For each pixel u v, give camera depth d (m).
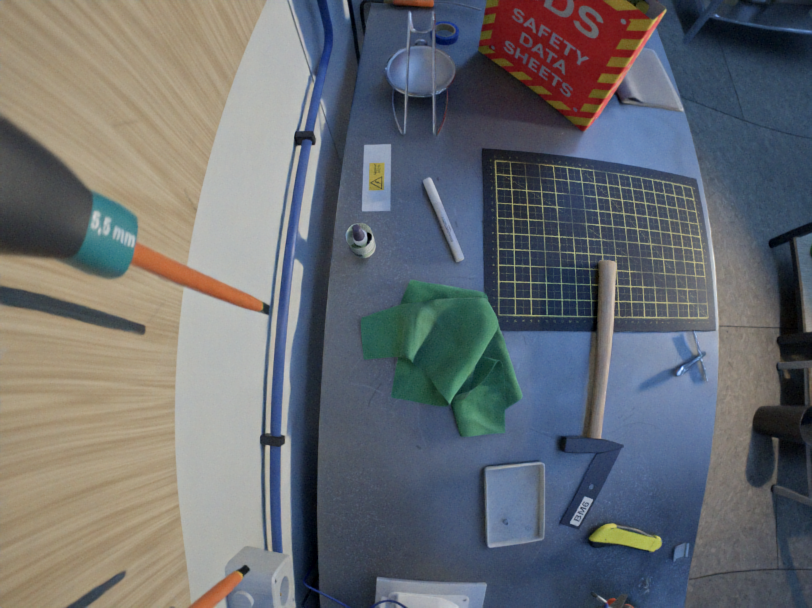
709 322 0.634
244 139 0.378
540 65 0.628
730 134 1.716
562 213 0.659
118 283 0.187
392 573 0.561
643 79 0.717
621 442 0.602
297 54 0.488
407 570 0.563
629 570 0.560
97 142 0.151
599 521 0.579
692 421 0.608
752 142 1.718
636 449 0.600
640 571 0.559
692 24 1.861
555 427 0.606
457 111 0.690
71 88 0.129
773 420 1.312
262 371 0.482
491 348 0.619
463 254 0.647
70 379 0.144
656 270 0.647
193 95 0.238
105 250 0.086
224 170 0.345
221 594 0.139
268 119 0.433
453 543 0.573
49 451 0.128
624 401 0.613
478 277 0.641
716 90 1.768
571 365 0.622
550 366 0.621
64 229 0.068
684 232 0.661
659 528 0.574
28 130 0.114
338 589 0.553
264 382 0.490
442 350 0.605
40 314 0.126
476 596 0.545
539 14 0.525
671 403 0.613
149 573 0.185
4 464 0.111
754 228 1.623
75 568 0.137
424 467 0.593
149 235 0.216
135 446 0.196
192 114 0.243
